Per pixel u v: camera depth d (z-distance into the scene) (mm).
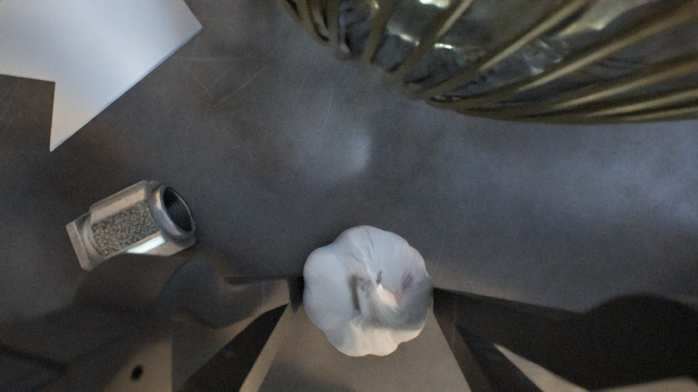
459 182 118
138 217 90
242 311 64
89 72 118
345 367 124
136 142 120
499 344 57
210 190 121
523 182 117
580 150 116
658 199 116
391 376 124
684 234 117
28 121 121
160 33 116
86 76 118
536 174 117
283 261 122
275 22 116
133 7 116
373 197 119
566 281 120
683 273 118
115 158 121
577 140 116
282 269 122
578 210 118
